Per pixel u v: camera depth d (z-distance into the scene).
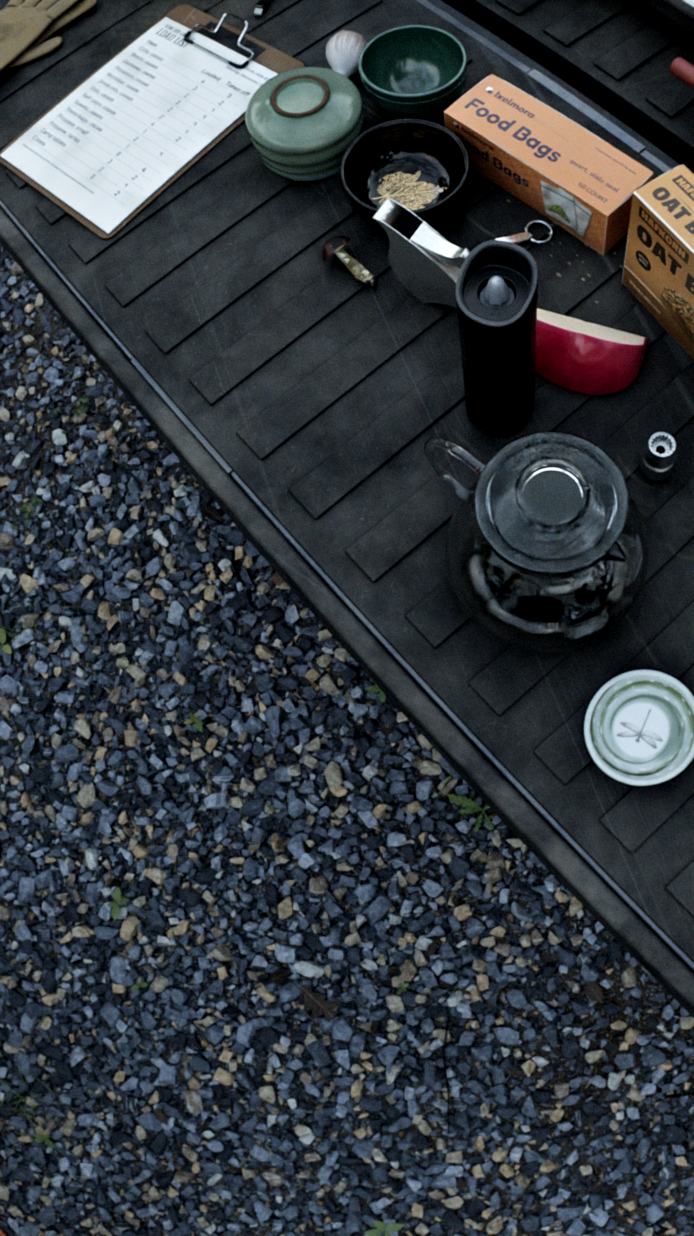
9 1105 1.445
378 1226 1.307
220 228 1.112
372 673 0.906
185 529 1.877
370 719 1.694
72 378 2.046
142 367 1.058
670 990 0.773
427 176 1.095
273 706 1.713
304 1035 1.474
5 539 1.902
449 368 1.007
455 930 1.528
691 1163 1.305
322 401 1.007
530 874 1.553
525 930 1.519
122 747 1.721
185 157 1.156
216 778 1.675
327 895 1.572
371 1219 1.323
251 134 1.091
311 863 1.595
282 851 1.618
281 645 1.762
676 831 0.802
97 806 1.673
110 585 1.846
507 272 0.821
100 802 1.674
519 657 0.880
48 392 2.031
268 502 0.972
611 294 1.026
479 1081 1.413
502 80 1.076
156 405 1.032
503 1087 1.404
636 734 0.830
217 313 1.066
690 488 0.926
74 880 1.622
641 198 0.897
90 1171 1.390
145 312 1.081
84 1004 1.527
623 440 0.954
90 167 1.169
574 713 0.854
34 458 1.981
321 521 0.958
